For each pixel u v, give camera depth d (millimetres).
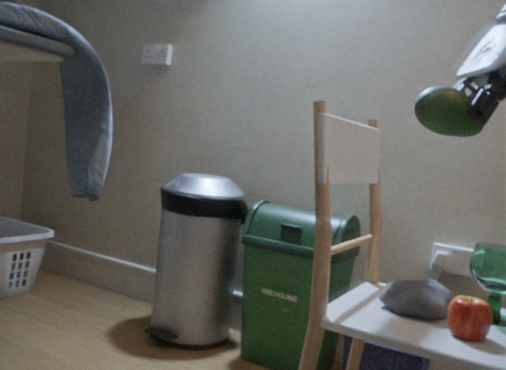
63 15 2587
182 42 2228
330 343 1751
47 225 2669
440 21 1711
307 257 1652
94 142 632
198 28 2186
